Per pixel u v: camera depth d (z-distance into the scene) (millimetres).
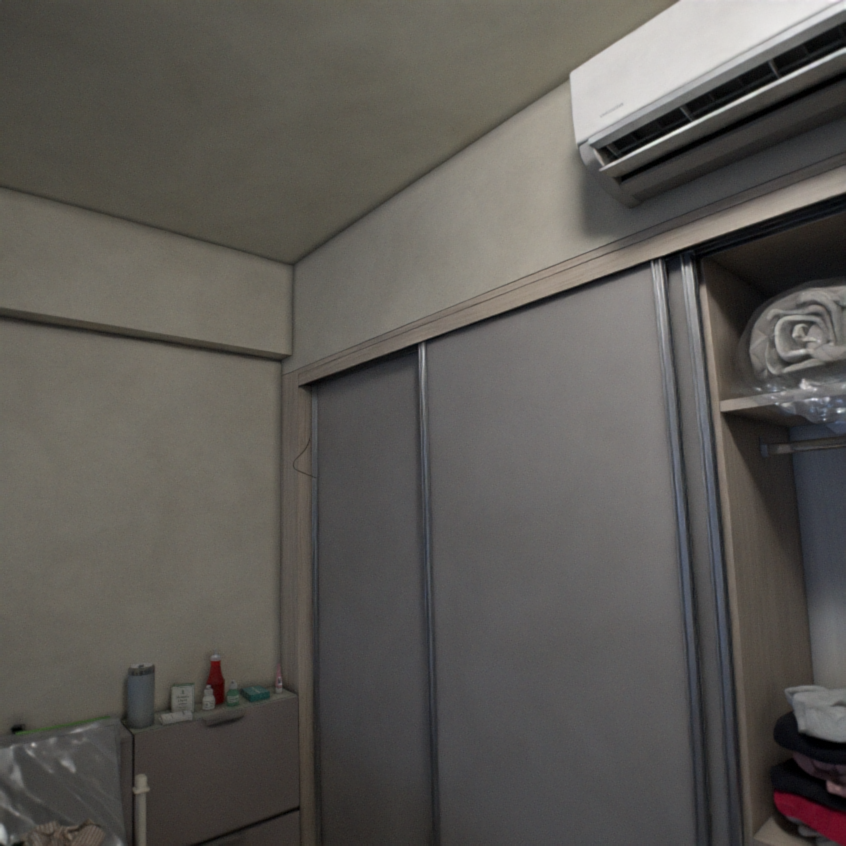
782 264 1444
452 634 1796
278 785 2286
